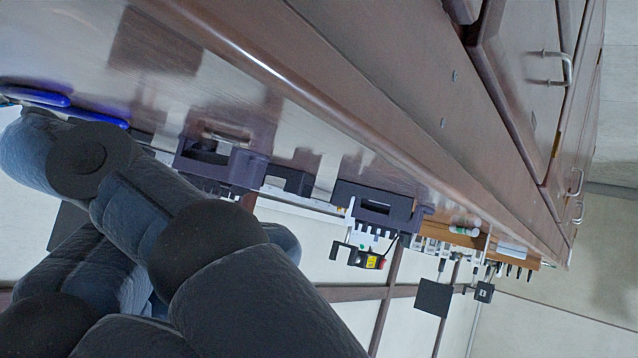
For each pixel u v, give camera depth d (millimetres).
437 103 318
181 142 413
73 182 85
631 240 3722
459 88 353
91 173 85
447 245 800
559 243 1666
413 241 815
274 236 121
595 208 3900
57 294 74
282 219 1388
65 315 70
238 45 129
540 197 919
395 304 2355
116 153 87
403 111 236
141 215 81
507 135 536
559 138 864
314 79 158
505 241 816
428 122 310
